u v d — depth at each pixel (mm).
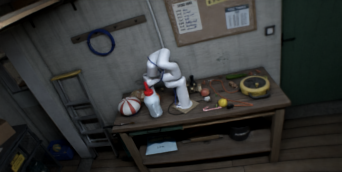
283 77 2160
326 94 2176
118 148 2927
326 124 2001
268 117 2262
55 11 1970
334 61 1941
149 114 1955
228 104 1611
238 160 2082
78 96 2597
